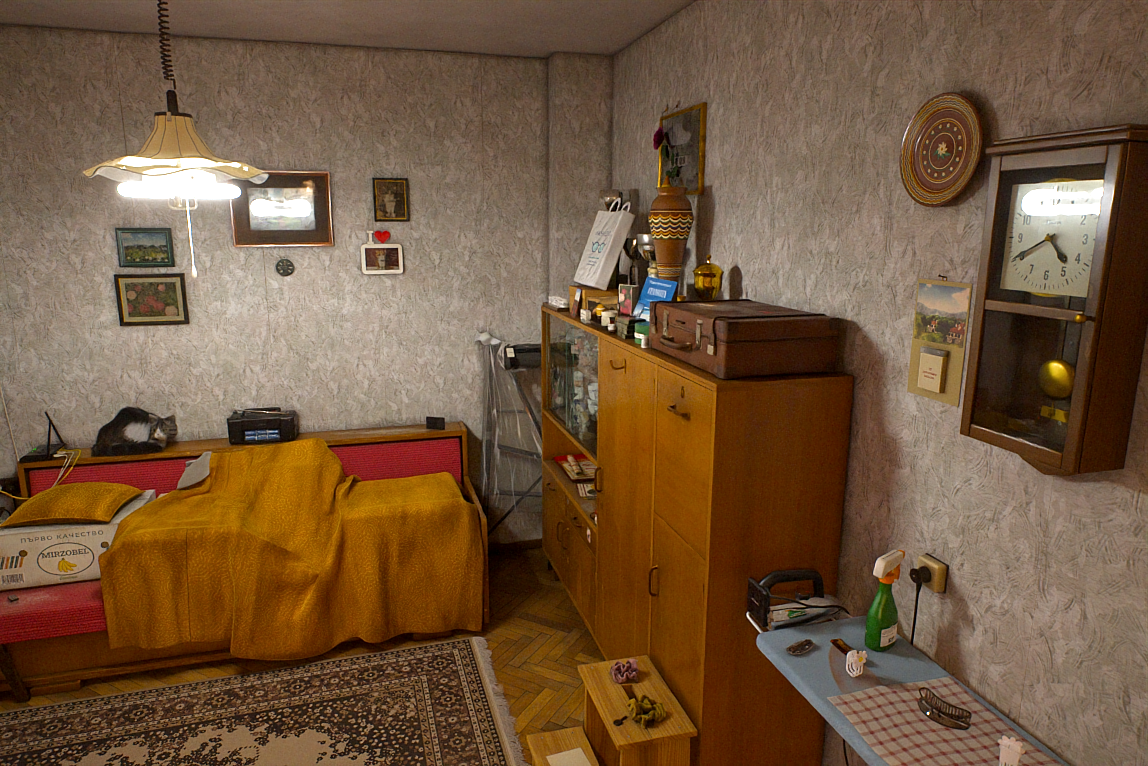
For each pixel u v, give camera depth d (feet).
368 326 12.135
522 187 12.368
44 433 11.147
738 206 8.222
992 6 4.859
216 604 9.696
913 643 5.905
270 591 9.856
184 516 10.123
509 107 12.051
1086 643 4.460
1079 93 4.313
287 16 9.606
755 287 7.962
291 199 11.396
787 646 5.636
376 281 12.027
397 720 8.963
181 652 9.964
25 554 9.531
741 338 6.168
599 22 9.890
